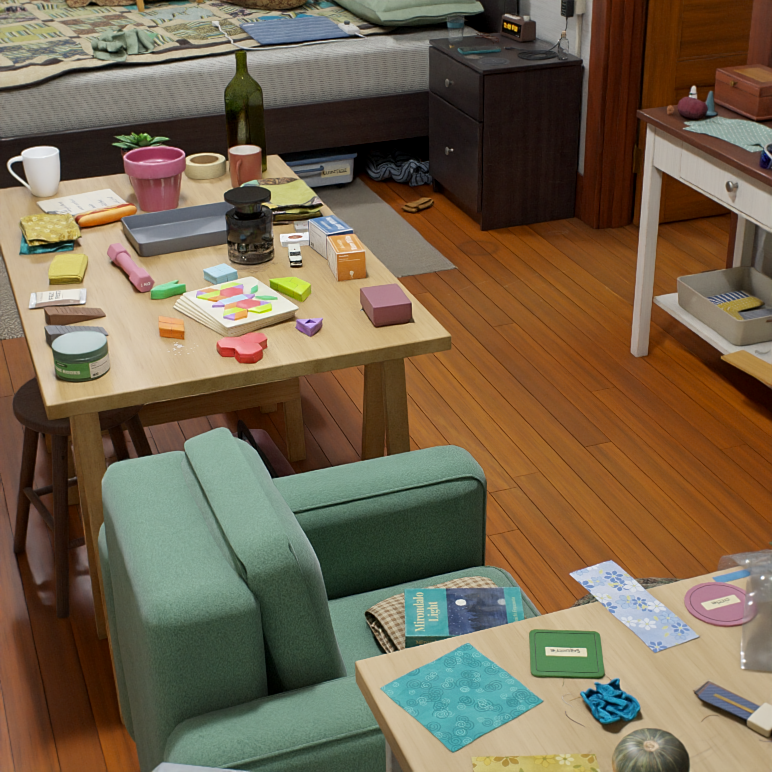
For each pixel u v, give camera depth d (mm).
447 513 2333
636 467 3474
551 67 4827
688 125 3599
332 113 5180
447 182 5215
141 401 2317
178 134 5002
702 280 3963
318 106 5148
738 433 3625
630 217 5060
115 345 2462
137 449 2940
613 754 1265
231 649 1760
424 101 5294
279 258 2834
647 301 3972
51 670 2776
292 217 3018
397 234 4995
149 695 1836
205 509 1905
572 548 3150
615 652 1465
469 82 4838
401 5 5244
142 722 2054
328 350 2430
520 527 3231
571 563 3093
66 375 2328
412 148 5961
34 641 2868
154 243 2843
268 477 1970
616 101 4810
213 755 1705
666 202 5017
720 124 3597
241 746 1717
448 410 3766
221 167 3322
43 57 4946
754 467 3464
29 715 2652
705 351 4080
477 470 2349
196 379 2337
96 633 2885
